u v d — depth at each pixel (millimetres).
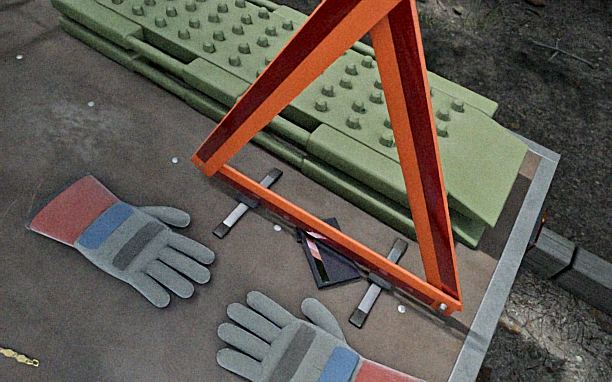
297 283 548
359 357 473
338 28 322
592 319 1251
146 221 545
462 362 506
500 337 1183
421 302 551
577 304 1278
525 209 672
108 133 673
